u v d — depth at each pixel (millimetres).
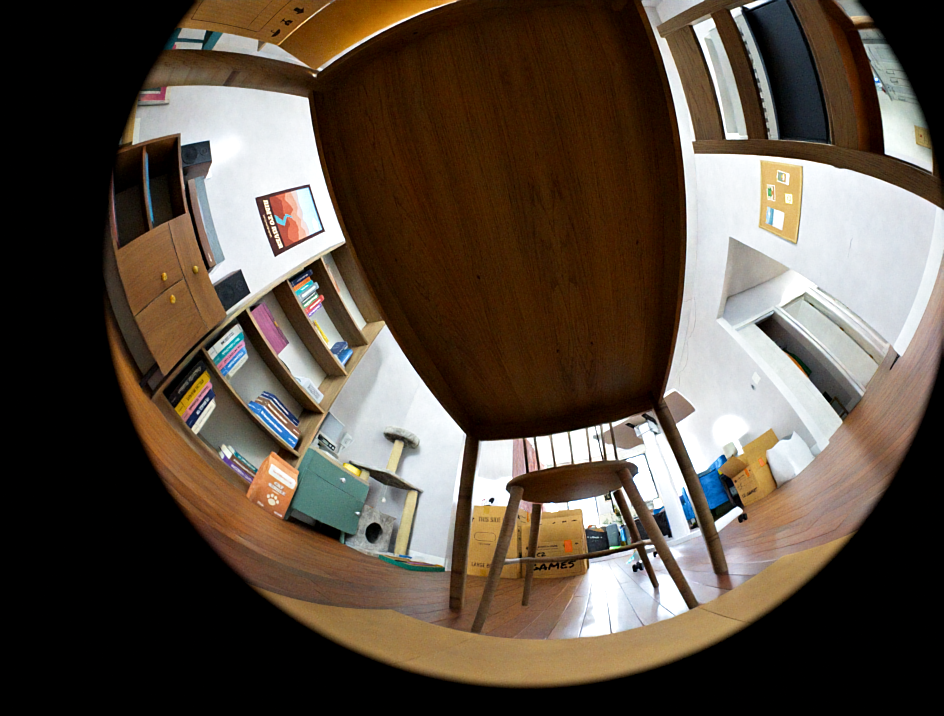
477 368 666
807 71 121
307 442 714
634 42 324
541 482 435
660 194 472
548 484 439
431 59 348
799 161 872
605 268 542
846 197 531
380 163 433
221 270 608
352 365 1345
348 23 242
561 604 197
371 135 405
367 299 1789
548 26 326
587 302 578
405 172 445
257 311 716
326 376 1249
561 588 368
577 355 650
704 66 333
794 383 1340
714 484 1529
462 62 357
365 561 316
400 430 1543
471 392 715
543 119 413
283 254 1134
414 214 482
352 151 415
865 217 397
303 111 1239
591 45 343
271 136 949
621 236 511
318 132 329
